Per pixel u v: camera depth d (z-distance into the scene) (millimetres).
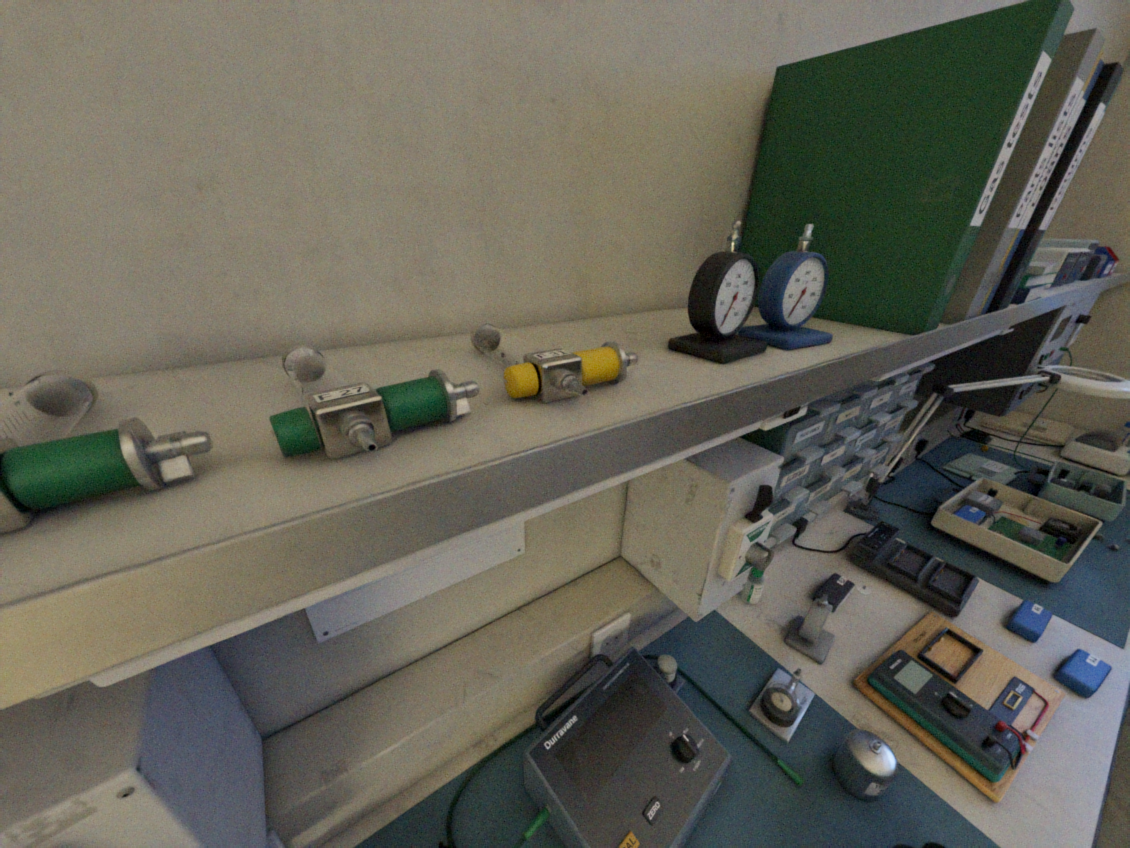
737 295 413
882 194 521
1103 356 1669
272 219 350
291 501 191
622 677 640
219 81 304
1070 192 1637
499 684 617
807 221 596
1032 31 400
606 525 793
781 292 440
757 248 663
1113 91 584
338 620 533
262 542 156
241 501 190
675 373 370
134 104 286
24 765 267
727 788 600
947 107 458
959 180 464
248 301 362
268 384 321
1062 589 955
